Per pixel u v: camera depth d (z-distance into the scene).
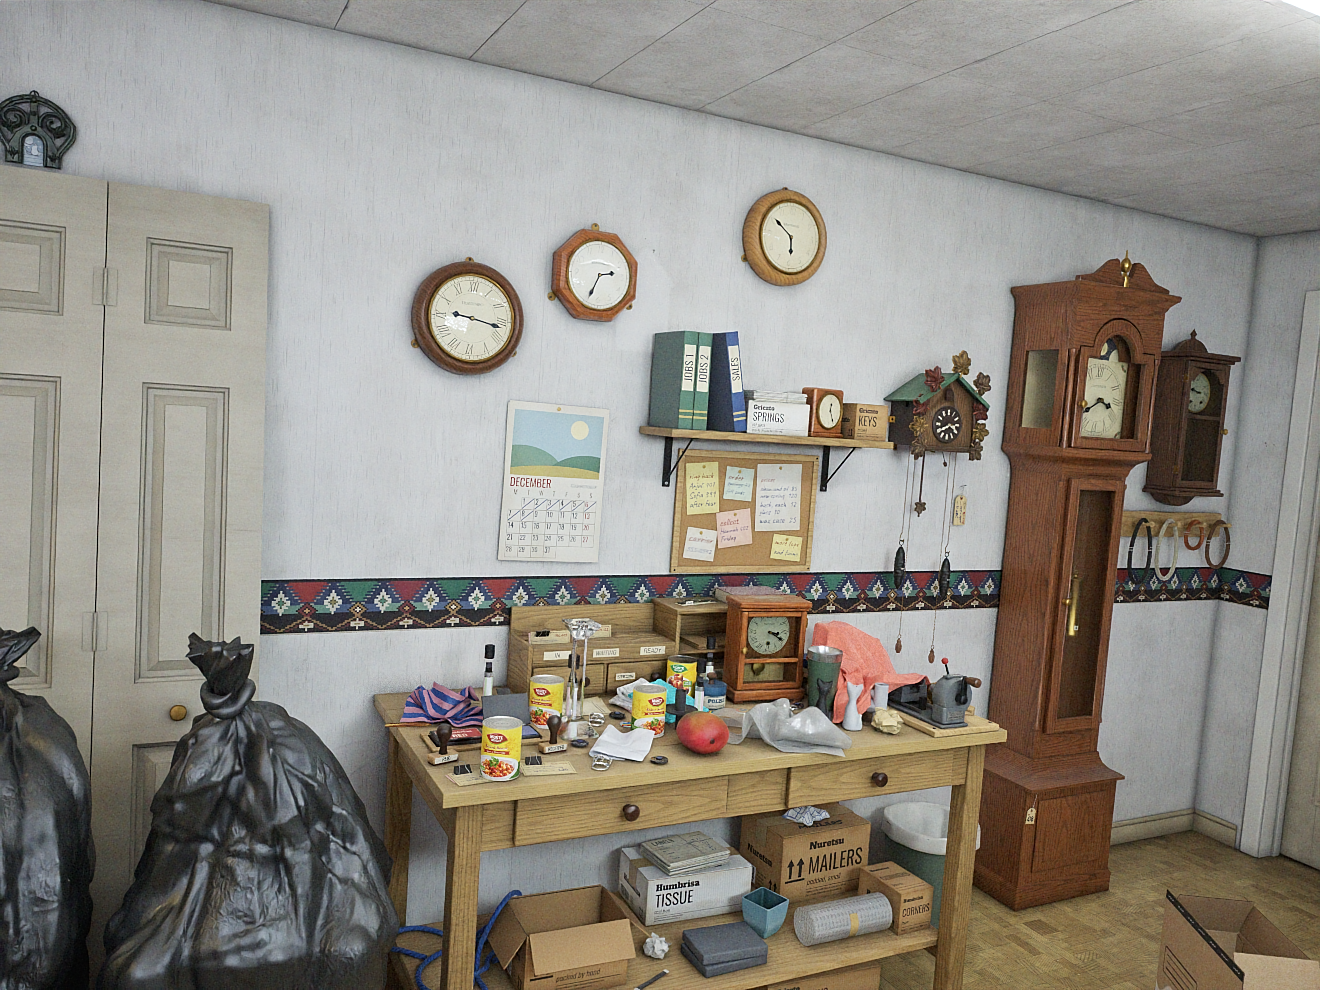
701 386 2.518
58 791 1.567
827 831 2.699
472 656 2.512
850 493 2.988
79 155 2.031
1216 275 3.624
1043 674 3.125
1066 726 3.177
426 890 2.521
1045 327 3.083
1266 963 2.223
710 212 2.683
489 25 2.130
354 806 1.822
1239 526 3.751
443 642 2.475
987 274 3.139
